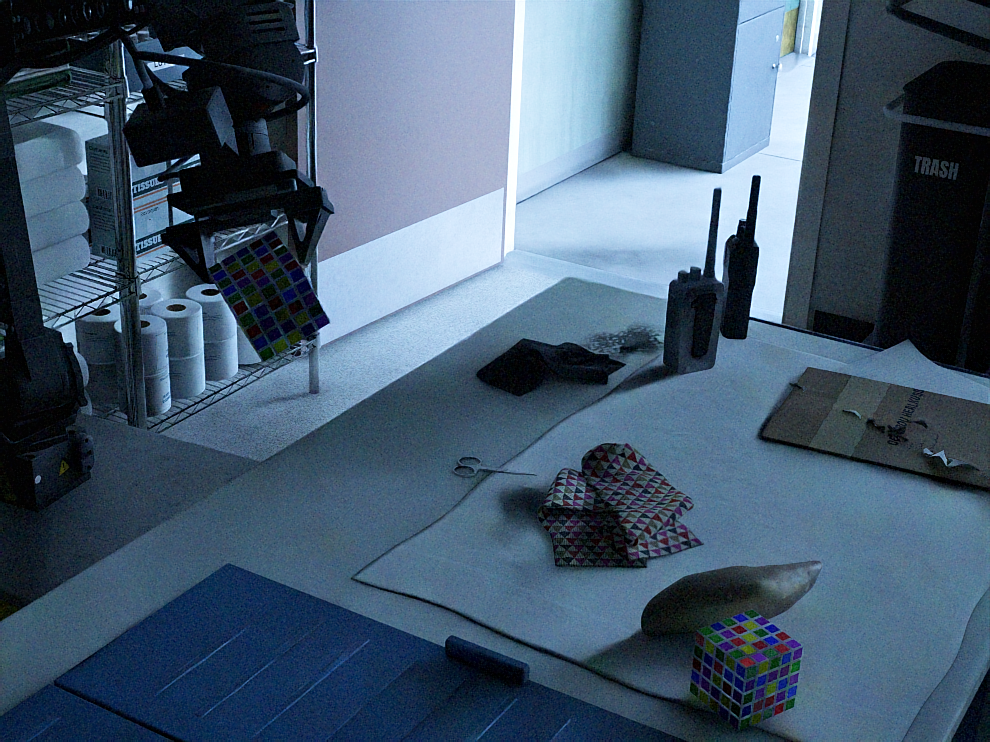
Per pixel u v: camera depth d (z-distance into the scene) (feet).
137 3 4.176
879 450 5.610
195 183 3.932
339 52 12.519
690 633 4.512
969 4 12.350
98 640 4.365
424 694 4.165
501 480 5.312
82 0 4.427
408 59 13.309
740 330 6.510
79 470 5.862
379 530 4.982
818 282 13.874
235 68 3.613
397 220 13.822
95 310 9.616
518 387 6.008
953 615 4.652
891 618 4.627
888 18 12.725
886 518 5.182
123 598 4.564
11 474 5.702
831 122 13.268
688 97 18.607
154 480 5.974
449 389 5.976
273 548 4.855
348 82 12.719
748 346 6.468
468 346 6.362
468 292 14.858
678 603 4.423
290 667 4.252
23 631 4.391
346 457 5.430
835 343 6.546
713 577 4.475
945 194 11.460
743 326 6.503
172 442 6.269
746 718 4.090
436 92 13.783
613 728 4.064
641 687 4.258
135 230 10.380
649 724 4.117
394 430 5.637
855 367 6.294
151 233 10.532
